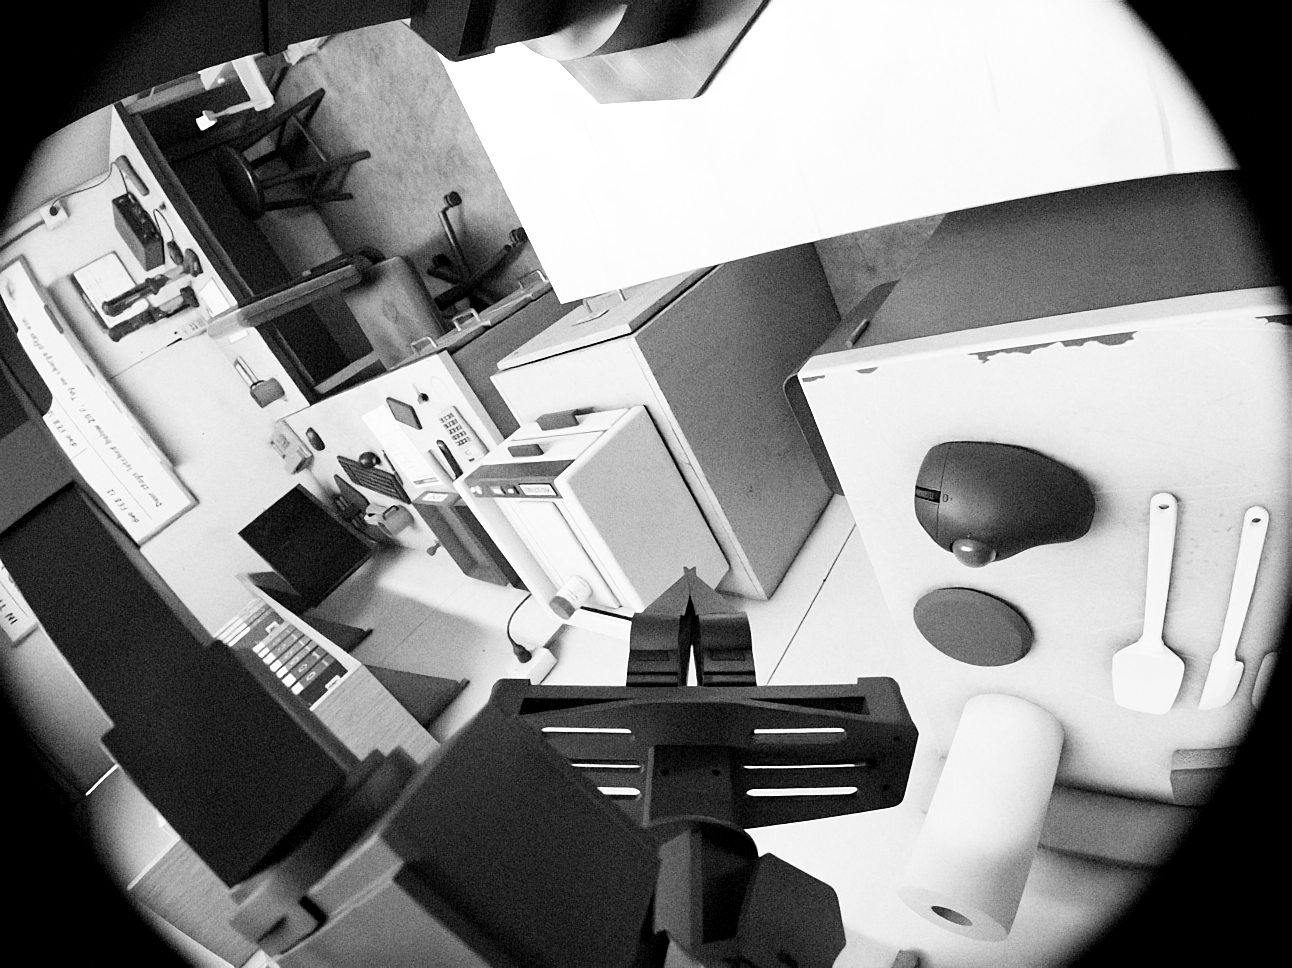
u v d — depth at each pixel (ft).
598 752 0.644
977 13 0.916
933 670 2.137
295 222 8.436
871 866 2.259
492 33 1.017
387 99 6.267
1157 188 1.756
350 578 8.218
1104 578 1.483
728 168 1.393
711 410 3.567
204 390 7.571
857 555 3.898
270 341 6.308
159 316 6.638
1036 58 0.905
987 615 1.748
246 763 0.296
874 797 0.641
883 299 4.040
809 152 1.258
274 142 8.189
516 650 4.294
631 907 0.298
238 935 3.081
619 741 0.639
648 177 1.538
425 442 5.195
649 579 3.353
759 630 3.740
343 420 6.183
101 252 6.680
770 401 4.012
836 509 4.414
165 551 7.167
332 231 8.740
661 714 0.614
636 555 3.290
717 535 3.792
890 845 2.295
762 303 3.994
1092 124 0.914
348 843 0.298
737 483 3.719
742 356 3.809
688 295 3.461
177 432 7.327
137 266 6.993
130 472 6.878
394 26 5.539
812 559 4.071
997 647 1.791
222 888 3.074
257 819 0.285
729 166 1.388
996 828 1.643
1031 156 1.009
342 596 7.764
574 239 1.828
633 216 1.644
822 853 2.404
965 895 1.520
